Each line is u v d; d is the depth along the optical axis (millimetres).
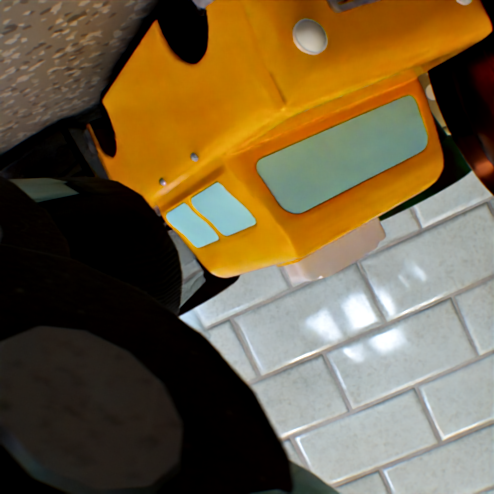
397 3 146
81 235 64
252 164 164
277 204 165
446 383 702
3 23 130
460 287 685
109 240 67
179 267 77
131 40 183
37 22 138
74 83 196
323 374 721
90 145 228
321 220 170
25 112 200
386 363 709
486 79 187
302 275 195
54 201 66
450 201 674
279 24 131
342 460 733
